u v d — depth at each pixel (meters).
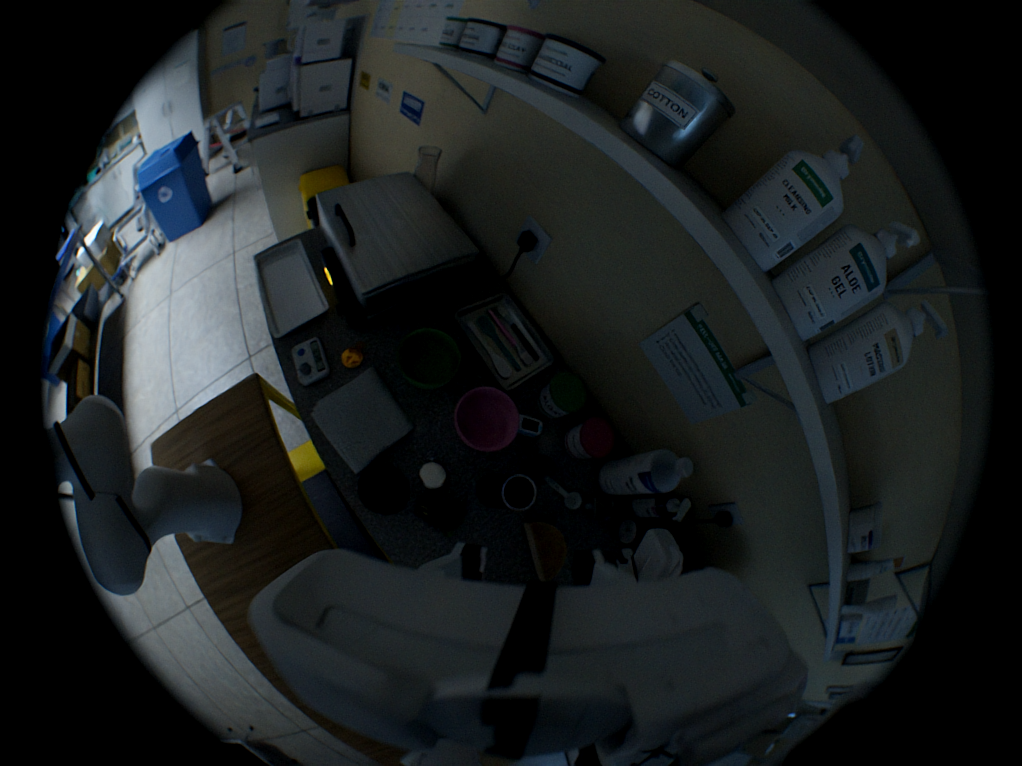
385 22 0.351
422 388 0.498
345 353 0.479
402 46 0.224
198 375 0.831
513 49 0.208
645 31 0.153
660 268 0.406
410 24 0.331
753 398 0.367
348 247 0.434
